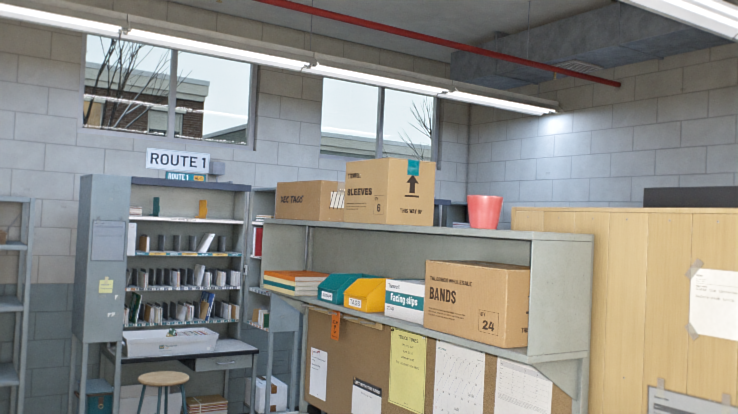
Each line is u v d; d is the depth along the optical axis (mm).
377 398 2498
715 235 1459
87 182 4219
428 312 1914
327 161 5869
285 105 5642
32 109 4583
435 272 1896
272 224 2957
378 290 2214
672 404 1522
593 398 1708
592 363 1716
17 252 4536
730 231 1431
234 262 5306
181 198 5145
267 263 2944
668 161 4869
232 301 5298
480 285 1733
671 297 1539
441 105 6627
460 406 2098
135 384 4956
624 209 1659
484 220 1875
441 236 2236
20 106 4543
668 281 1548
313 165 5792
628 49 4523
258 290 4962
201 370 4634
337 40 5920
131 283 4942
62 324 4693
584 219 1762
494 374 1978
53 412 4664
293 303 2984
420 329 1927
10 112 4510
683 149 4774
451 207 6237
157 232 5046
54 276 4664
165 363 5078
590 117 5489
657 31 4223
